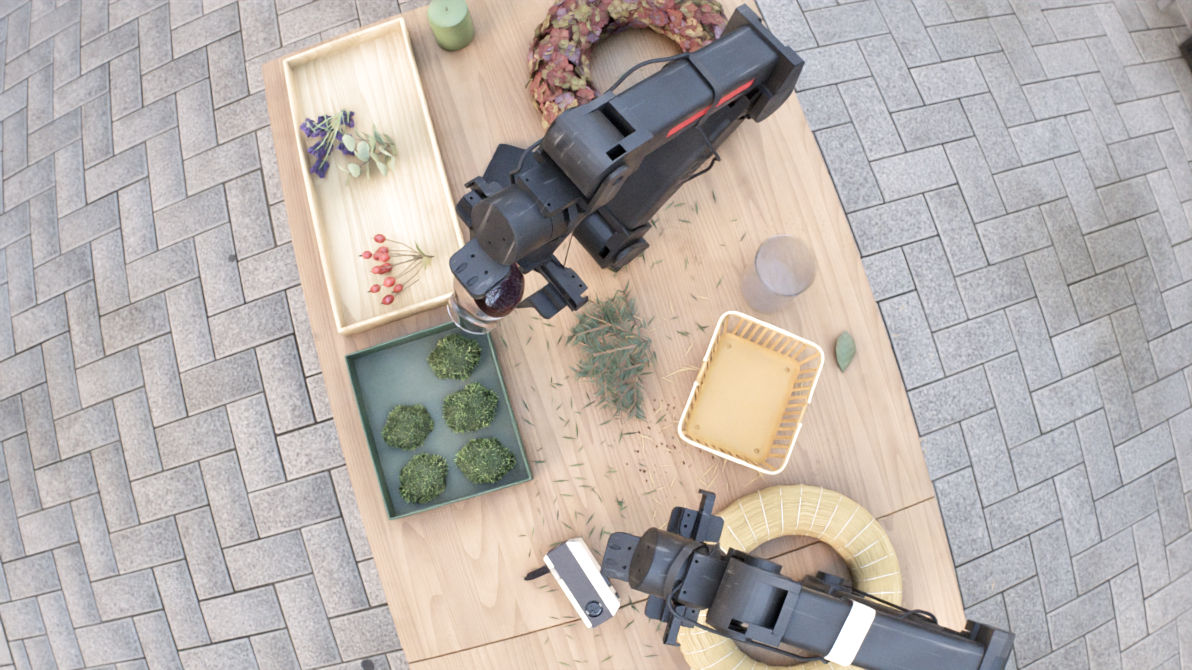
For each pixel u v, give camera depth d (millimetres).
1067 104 2007
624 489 1104
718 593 743
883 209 1970
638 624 1080
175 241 1996
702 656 1024
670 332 1129
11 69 2092
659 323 1131
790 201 1150
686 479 1104
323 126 1148
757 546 1052
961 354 1921
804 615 709
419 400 1120
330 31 2061
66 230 2007
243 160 2017
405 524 1102
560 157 730
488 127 1172
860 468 1101
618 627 1080
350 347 1134
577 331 1114
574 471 1108
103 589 1878
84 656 1853
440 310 1139
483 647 1079
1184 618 1810
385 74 1181
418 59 1189
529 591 1088
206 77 2060
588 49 1136
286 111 1183
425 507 1102
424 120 1169
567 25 1122
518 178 747
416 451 1112
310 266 1150
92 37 2091
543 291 889
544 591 1088
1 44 2109
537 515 1101
